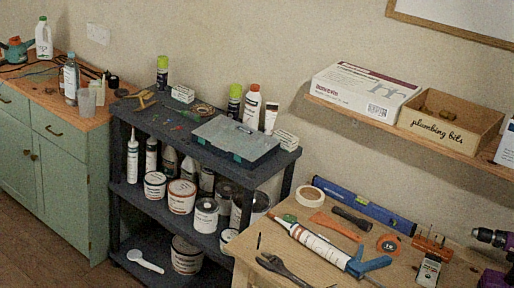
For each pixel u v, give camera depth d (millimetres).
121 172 2907
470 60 1780
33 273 2988
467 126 1814
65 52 3348
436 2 1782
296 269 1911
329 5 2059
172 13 2629
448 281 1877
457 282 1873
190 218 2569
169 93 2686
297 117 2318
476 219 1929
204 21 2507
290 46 2233
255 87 2315
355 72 1992
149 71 2873
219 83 2561
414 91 1878
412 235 2047
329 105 1943
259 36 2323
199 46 2576
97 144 2699
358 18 1997
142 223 3213
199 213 2449
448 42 1810
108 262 3065
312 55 2176
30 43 3218
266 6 2252
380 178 2138
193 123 2456
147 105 2545
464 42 1776
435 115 1870
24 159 3154
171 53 2719
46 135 2880
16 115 3040
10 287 2904
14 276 2968
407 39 1899
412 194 2066
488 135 1688
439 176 1973
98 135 2681
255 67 2388
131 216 3112
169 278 2839
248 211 2195
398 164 2068
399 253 1965
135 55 2910
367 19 1975
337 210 2143
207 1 2458
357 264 1880
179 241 2864
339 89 1901
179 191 2560
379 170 2130
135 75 2961
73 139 2709
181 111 2504
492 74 1748
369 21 1972
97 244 2985
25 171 3193
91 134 2644
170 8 2628
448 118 1855
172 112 2534
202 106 2566
